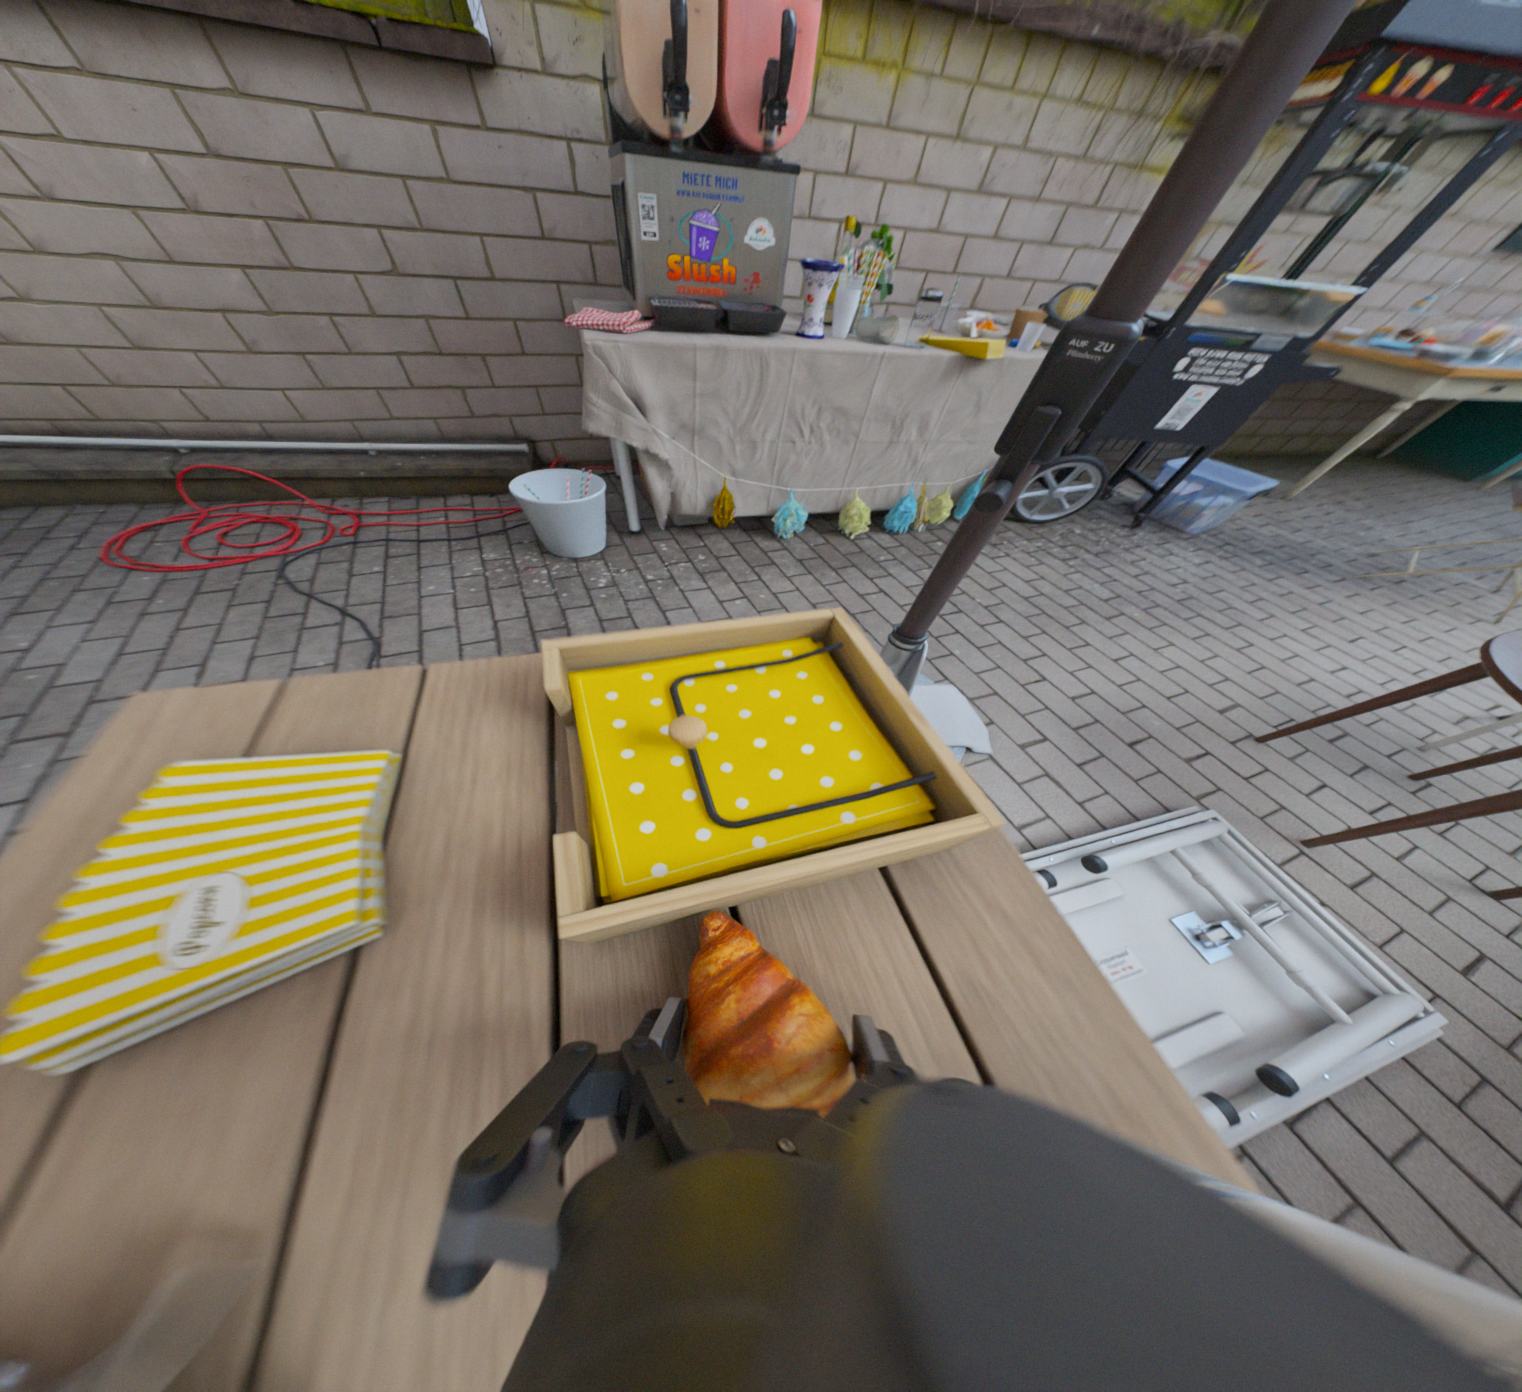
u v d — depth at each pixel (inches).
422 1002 7.96
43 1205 6.15
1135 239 15.47
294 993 7.91
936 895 9.90
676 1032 7.22
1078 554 77.78
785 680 12.23
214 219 52.92
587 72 49.88
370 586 57.65
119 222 51.66
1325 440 126.24
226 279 57.08
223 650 48.47
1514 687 30.92
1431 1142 28.25
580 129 53.08
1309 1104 27.89
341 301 60.97
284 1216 6.29
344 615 53.81
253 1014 7.68
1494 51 40.90
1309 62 12.11
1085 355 17.15
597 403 51.96
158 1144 6.60
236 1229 6.14
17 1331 5.49
